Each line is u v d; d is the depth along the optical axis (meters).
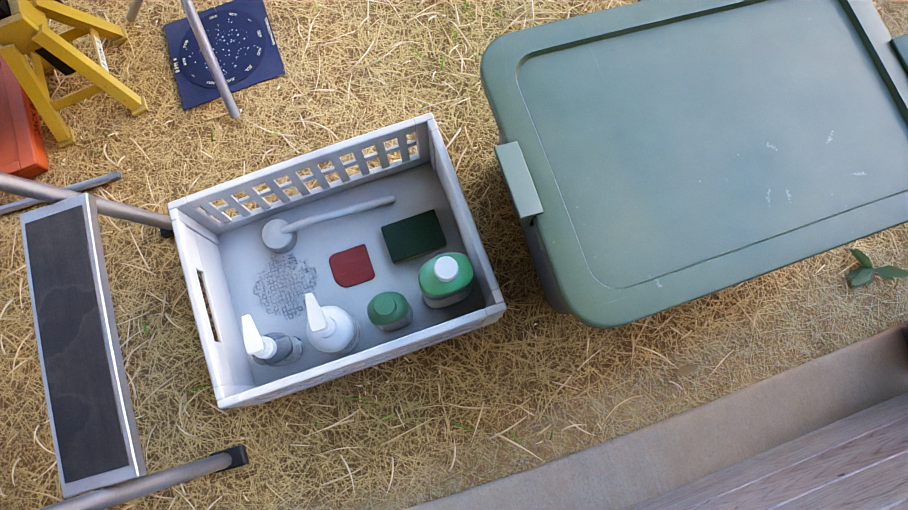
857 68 0.683
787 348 0.901
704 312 0.908
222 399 0.704
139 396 0.869
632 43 0.685
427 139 0.851
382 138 0.794
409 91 0.988
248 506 0.836
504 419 0.868
